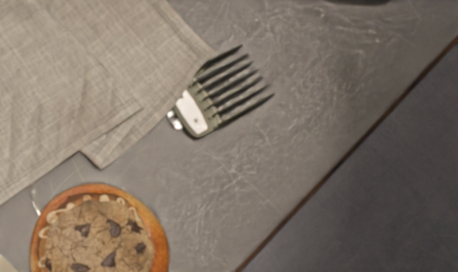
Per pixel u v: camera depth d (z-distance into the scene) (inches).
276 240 43.84
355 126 32.45
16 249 31.84
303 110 32.54
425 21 33.00
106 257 29.04
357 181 44.26
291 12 33.05
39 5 32.58
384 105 32.56
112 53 32.76
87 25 32.91
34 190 32.14
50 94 32.30
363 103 32.57
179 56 32.60
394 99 32.59
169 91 32.18
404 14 33.04
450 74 44.90
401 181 44.27
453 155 44.41
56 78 32.39
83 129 32.10
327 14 33.04
